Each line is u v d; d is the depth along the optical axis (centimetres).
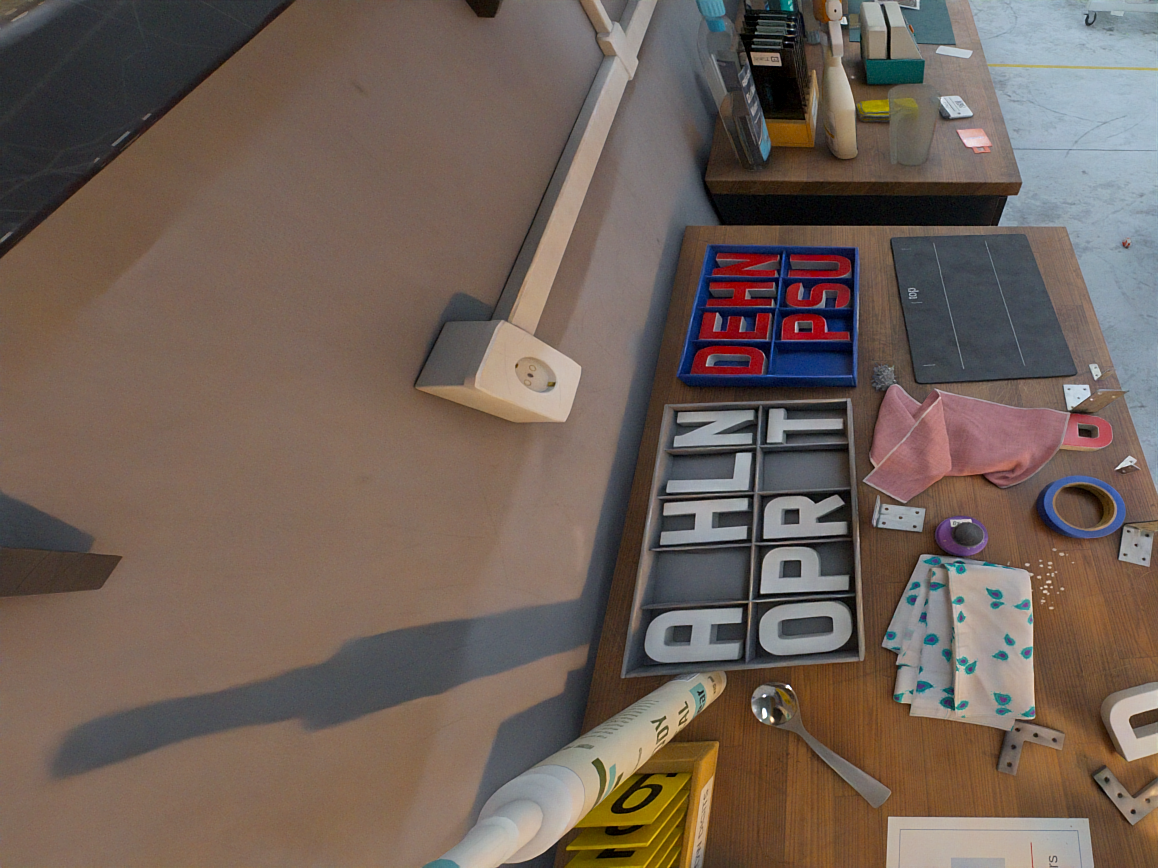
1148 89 255.4
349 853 22.7
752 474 48.5
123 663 16.3
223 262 19.3
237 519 19.3
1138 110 245.1
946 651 41.3
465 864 16.8
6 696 14.1
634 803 30.9
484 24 33.6
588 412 43.3
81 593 15.5
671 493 47.2
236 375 19.5
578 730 39.6
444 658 28.0
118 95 5.7
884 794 37.3
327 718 22.1
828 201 80.5
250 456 19.8
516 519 34.1
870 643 42.6
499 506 32.7
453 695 28.5
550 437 38.1
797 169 76.9
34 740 14.5
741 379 52.4
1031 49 270.2
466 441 30.3
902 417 51.0
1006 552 47.1
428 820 26.6
